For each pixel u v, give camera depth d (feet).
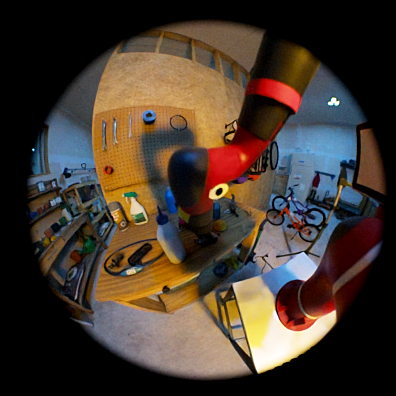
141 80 0.708
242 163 0.529
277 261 2.682
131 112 1.001
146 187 1.808
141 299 0.795
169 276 0.717
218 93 1.826
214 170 0.437
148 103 1.133
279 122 0.265
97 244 2.660
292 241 3.354
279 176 8.909
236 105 2.342
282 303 0.392
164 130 1.554
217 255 1.013
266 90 0.165
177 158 0.365
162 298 1.486
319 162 5.098
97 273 1.668
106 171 1.093
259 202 5.806
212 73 1.356
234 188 3.605
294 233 3.798
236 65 1.431
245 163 0.533
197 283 2.018
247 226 1.419
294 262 0.810
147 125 1.316
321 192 5.642
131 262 0.758
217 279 2.110
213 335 0.772
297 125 5.627
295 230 3.981
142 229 1.463
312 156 4.650
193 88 1.431
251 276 2.428
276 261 2.698
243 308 0.503
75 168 2.230
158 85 0.996
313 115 3.010
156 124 1.408
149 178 1.734
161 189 2.028
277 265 2.518
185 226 1.556
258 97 0.217
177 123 1.637
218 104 2.002
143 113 1.056
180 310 1.494
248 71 1.808
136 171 1.529
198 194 0.444
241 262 2.557
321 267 0.229
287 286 0.544
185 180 0.389
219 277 2.165
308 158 5.071
